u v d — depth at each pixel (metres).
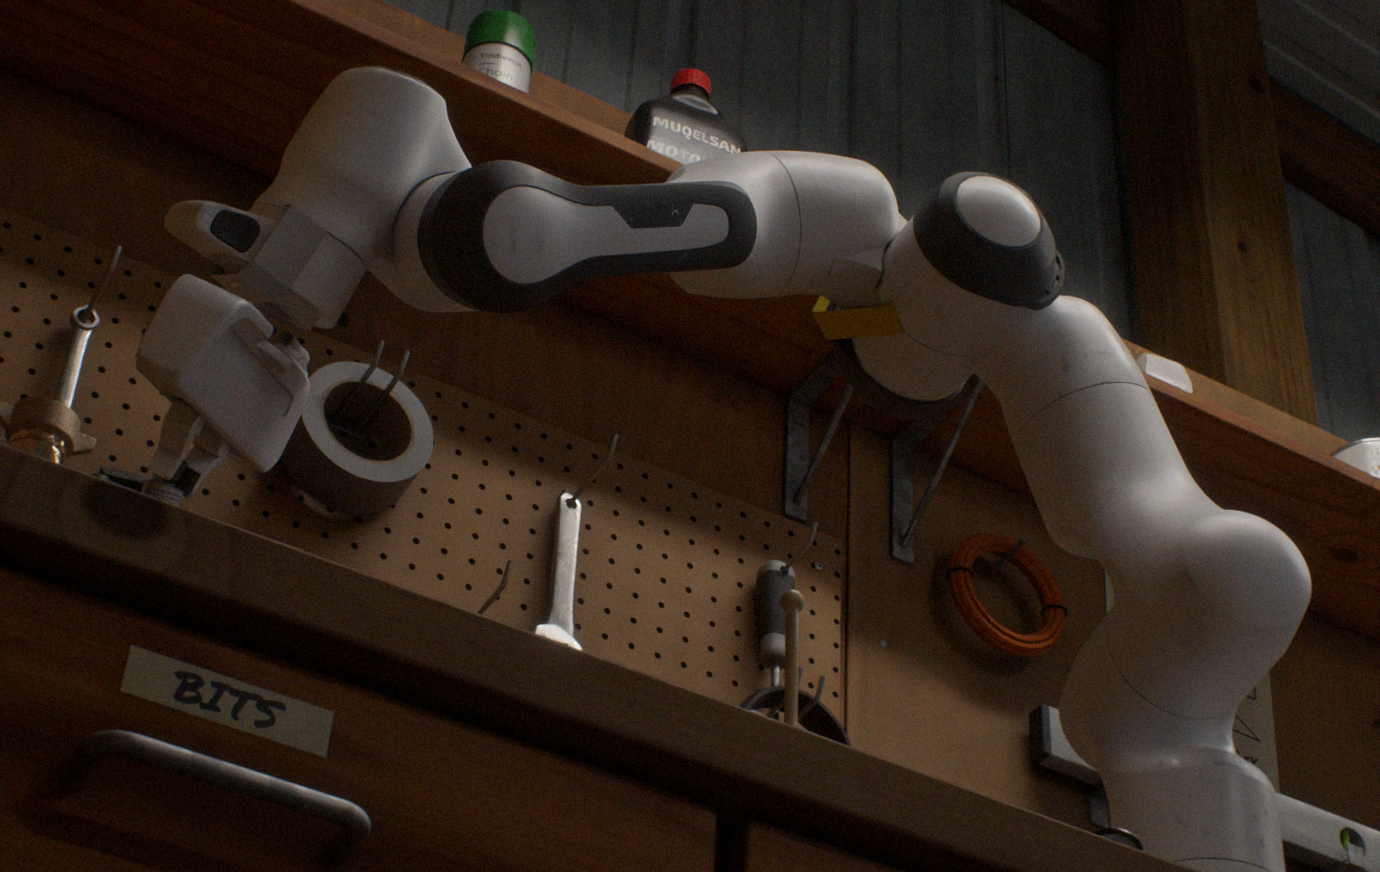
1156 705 1.579
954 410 2.195
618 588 1.939
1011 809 1.102
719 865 1.047
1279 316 2.726
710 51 2.739
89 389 1.773
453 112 1.932
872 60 2.894
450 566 1.861
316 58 1.893
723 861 1.093
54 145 1.910
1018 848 1.091
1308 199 3.250
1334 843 2.214
